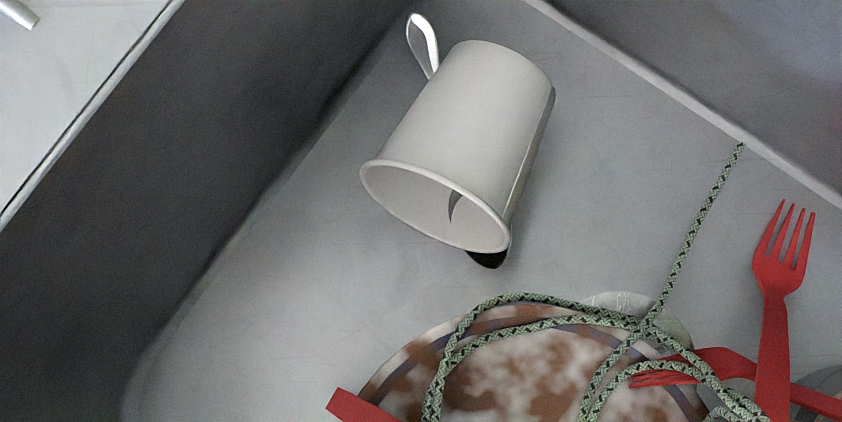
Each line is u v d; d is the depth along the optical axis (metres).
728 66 0.488
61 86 0.341
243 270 0.519
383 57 0.543
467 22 0.546
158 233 0.442
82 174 0.356
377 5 0.510
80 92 0.340
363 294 0.516
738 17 0.449
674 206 0.523
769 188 0.525
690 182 0.526
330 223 0.524
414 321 0.513
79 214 0.371
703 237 0.520
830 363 0.505
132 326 0.478
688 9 0.469
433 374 0.492
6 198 0.333
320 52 0.482
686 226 0.521
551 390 0.497
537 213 0.524
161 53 0.355
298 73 0.474
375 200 0.509
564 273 0.517
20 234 0.343
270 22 0.416
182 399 0.506
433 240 0.521
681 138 0.531
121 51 0.343
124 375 0.501
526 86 0.478
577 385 0.496
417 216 0.520
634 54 0.535
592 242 0.520
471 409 0.496
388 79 0.540
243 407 0.505
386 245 0.521
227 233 0.516
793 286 0.503
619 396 0.492
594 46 0.542
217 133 0.435
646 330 0.491
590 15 0.530
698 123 0.533
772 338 0.456
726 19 0.456
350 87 0.538
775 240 0.519
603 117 0.534
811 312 0.511
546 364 0.496
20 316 0.376
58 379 0.431
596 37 0.542
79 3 0.347
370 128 0.534
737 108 0.516
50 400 0.426
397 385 0.488
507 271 0.517
